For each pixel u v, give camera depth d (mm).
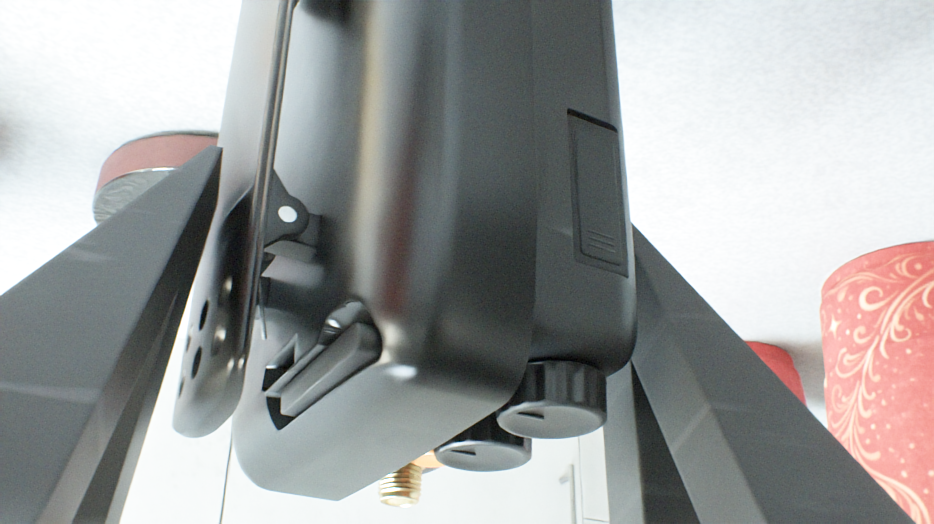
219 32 204
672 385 107
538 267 103
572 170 113
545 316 102
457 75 108
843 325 278
